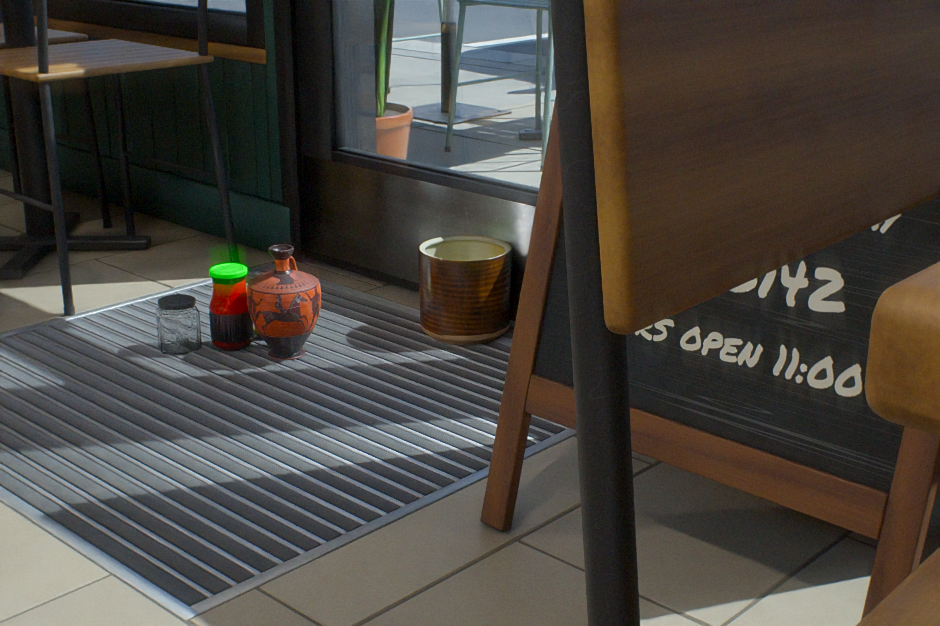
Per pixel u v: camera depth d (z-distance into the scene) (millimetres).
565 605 1485
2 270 2659
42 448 1888
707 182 423
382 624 1446
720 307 1437
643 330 1505
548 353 1600
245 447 1893
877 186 521
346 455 1866
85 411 2016
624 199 390
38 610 1472
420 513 1698
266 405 2041
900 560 1290
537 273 1603
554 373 1593
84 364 2209
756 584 1530
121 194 3233
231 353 2262
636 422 1503
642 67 389
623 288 397
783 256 467
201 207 3001
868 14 500
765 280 1399
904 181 541
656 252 405
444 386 2119
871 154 514
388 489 1763
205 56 2585
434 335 2309
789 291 1380
